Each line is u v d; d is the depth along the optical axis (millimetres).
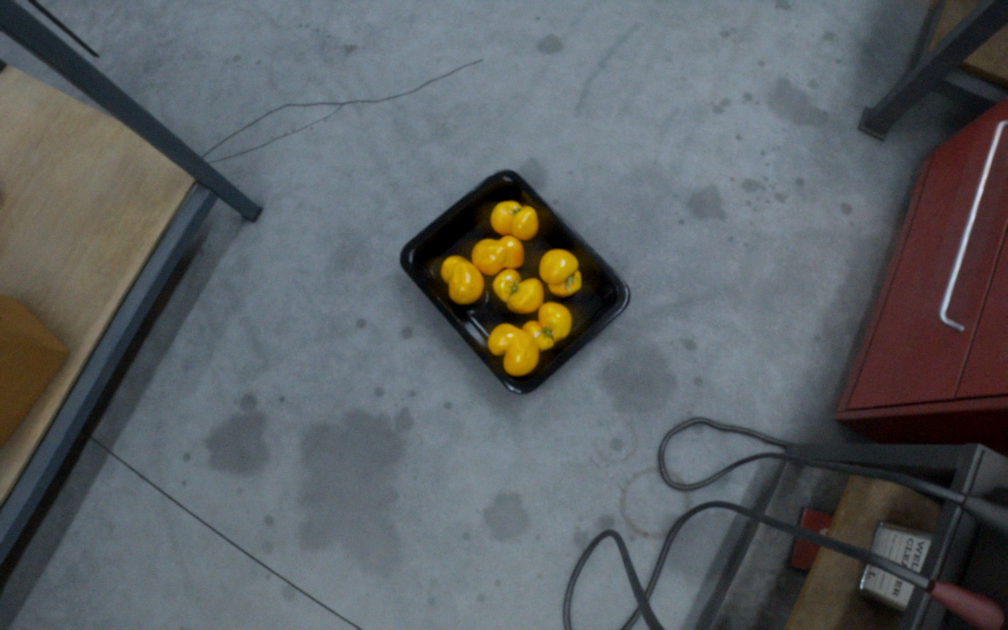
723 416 1133
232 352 1227
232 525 1140
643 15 1364
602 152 1281
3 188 1130
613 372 1167
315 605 1094
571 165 1277
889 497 735
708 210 1234
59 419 1010
